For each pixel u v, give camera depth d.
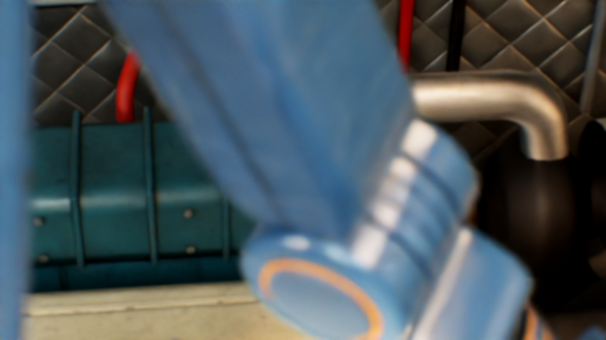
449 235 0.511
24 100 0.320
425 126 0.510
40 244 1.349
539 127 1.362
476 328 0.529
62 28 1.604
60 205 1.327
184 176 1.345
